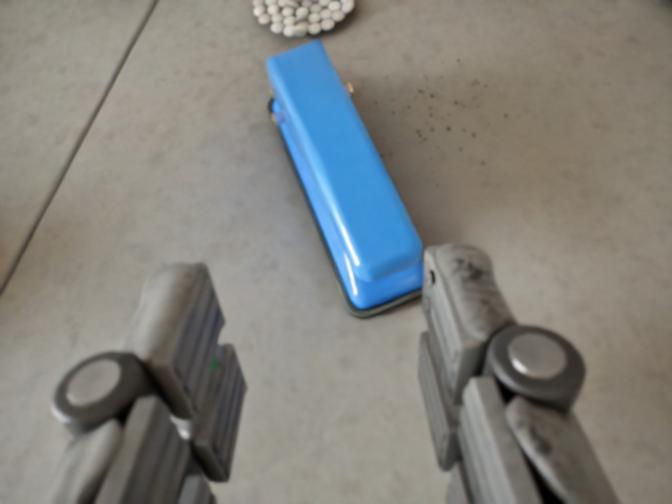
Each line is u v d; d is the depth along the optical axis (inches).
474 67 7.88
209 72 8.64
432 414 4.19
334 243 6.54
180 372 3.22
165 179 7.82
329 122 5.84
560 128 7.20
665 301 6.01
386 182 5.45
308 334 6.47
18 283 7.41
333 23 8.44
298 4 8.69
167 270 3.86
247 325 6.63
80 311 7.07
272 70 6.43
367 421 5.93
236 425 4.51
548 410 2.66
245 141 7.91
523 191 6.87
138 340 3.28
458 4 8.48
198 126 8.18
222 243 7.20
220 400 4.15
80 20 9.70
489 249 6.60
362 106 7.87
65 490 2.51
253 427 6.08
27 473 6.24
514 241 6.59
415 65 8.06
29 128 8.70
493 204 6.86
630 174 6.75
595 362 5.84
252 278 6.91
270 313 6.66
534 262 6.44
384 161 7.39
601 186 6.74
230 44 8.85
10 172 8.34
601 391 5.70
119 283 7.17
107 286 7.18
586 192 6.74
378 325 6.38
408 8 8.61
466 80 7.79
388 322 6.38
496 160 7.13
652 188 6.63
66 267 7.41
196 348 3.60
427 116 7.62
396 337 6.29
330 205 5.48
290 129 6.73
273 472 5.84
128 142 8.25
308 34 8.69
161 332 3.30
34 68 9.32
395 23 8.50
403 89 7.90
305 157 6.10
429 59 8.07
